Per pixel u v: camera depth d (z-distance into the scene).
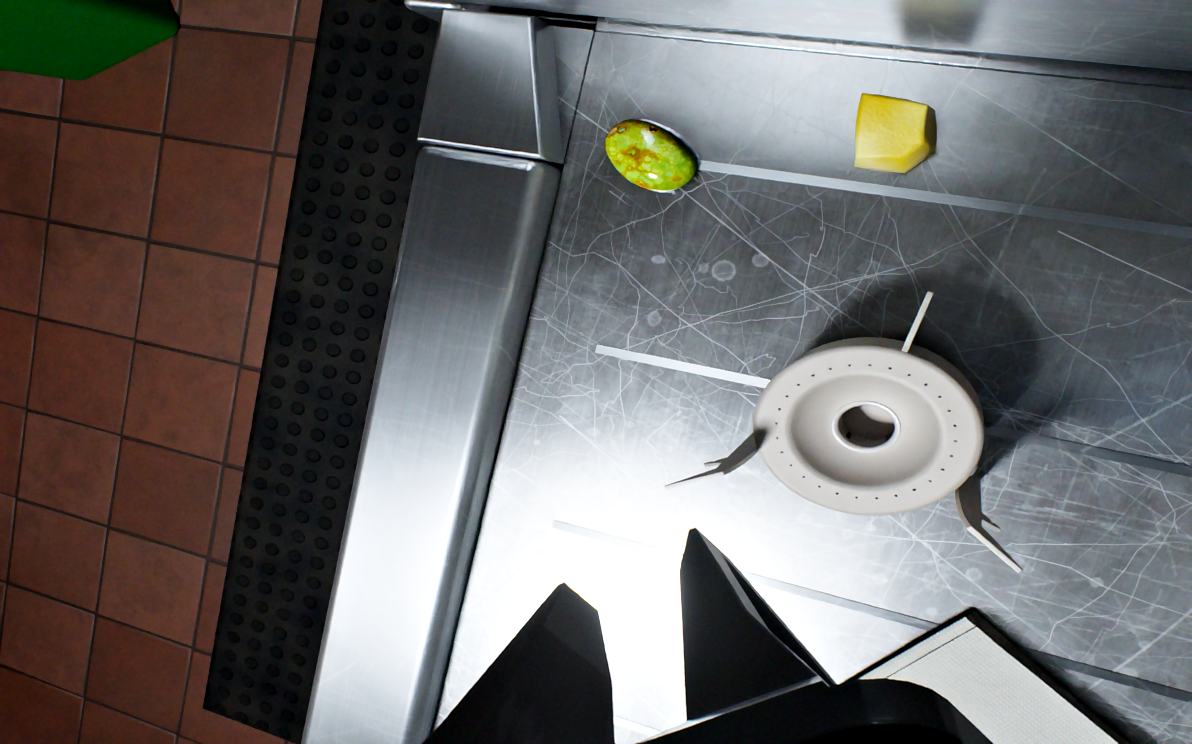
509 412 0.380
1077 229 0.304
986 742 0.081
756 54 0.329
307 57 1.386
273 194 1.438
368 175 1.374
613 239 0.356
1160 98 0.292
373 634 0.395
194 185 1.484
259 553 1.534
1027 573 0.323
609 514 0.372
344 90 1.367
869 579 0.341
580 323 0.365
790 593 0.352
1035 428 0.316
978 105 0.309
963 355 0.321
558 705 0.147
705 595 0.134
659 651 0.373
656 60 0.341
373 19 1.337
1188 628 0.309
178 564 1.601
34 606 1.728
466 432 0.367
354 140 1.373
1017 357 0.315
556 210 0.362
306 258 1.428
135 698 1.677
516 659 0.147
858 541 0.341
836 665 0.350
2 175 1.612
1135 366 0.304
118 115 1.514
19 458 1.691
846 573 0.344
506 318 0.357
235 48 1.425
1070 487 0.315
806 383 0.294
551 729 0.143
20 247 1.622
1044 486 0.318
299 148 1.409
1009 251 0.311
